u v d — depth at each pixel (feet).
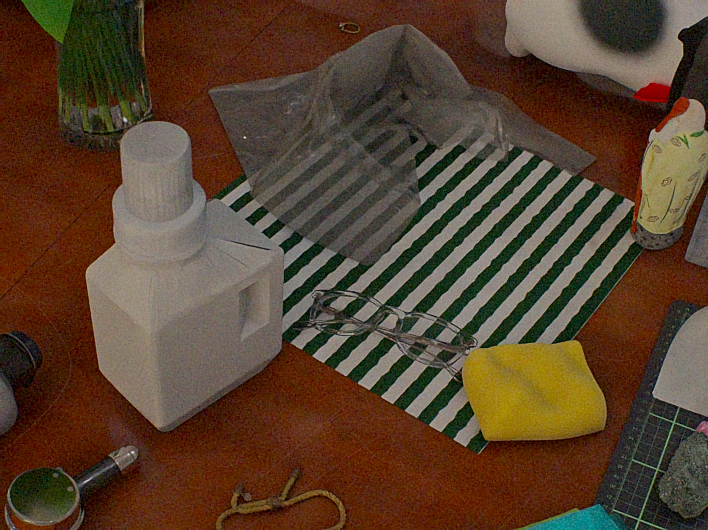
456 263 3.242
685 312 3.152
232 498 2.615
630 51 3.510
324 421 2.812
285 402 2.846
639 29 3.452
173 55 3.888
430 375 2.938
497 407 2.754
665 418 2.873
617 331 3.097
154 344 2.466
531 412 2.751
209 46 3.940
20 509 2.429
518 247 3.307
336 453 2.744
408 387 2.905
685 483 2.595
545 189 3.503
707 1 3.424
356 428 2.803
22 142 3.502
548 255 3.292
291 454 2.733
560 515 2.638
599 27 3.477
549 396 2.812
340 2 4.201
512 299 3.155
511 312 3.119
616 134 3.737
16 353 2.673
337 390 2.885
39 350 2.716
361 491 2.670
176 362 2.560
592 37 3.504
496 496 2.684
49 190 3.350
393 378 2.923
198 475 2.668
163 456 2.700
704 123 3.098
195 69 3.836
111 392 2.827
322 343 2.992
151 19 4.042
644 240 3.328
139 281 2.444
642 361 3.023
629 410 2.899
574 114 3.800
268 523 2.587
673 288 3.233
